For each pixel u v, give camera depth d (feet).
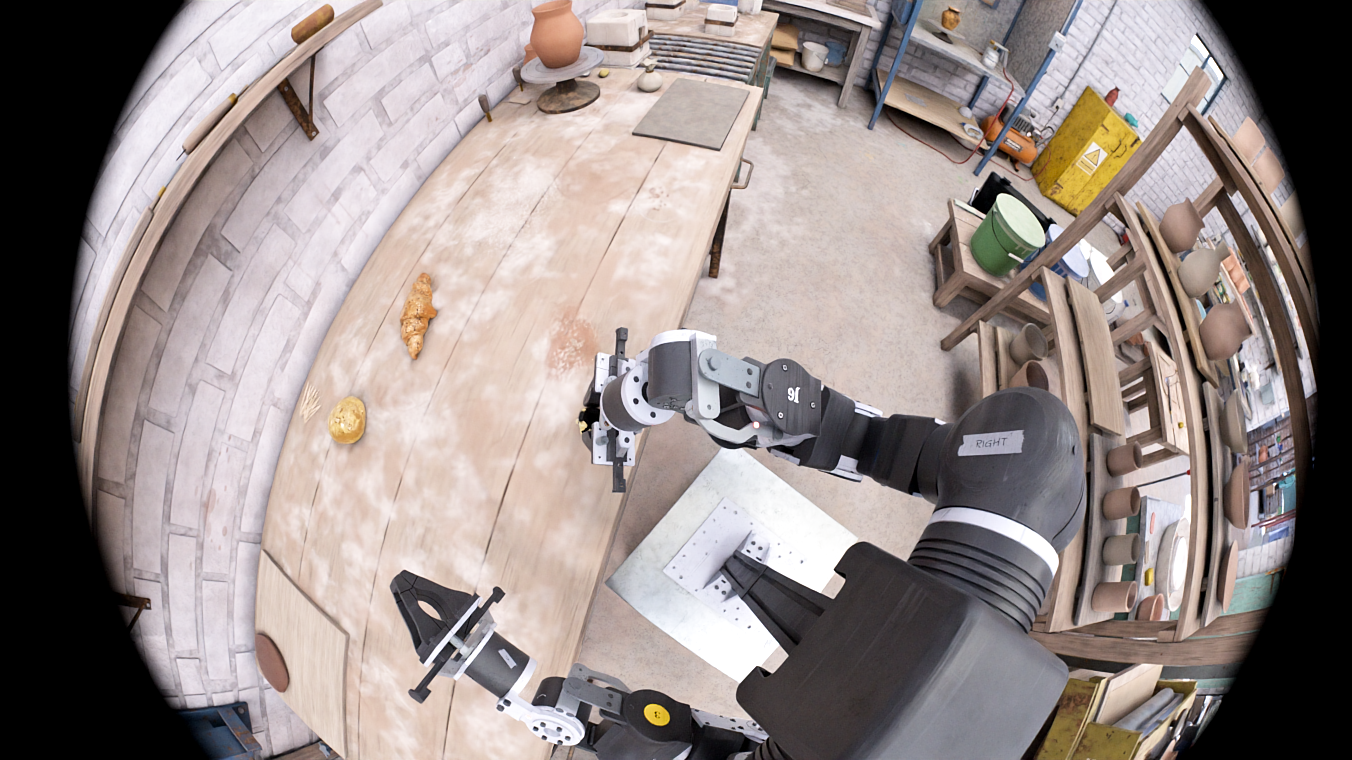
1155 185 4.926
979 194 5.479
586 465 1.614
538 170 2.309
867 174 6.507
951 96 7.176
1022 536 0.455
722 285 5.321
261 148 0.883
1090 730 0.816
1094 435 2.137
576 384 1.752
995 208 3.795
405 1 1.249
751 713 0.563
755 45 3.790
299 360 1.616
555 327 1.859
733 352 4.944
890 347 5.072
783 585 1.355
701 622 2.425
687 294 1.954
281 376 1.477
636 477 4.311
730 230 5.715
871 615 0.529
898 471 0.907
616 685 0.960
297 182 1.242
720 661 2.304
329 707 0.860
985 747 0.246
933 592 0.435
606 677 0.975
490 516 1.498
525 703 0.737
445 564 1.389
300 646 0.984
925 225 6.087
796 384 1.052
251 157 0.846
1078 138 5.314
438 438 1.614
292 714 0.927
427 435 1.614
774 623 1.065
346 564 1.301
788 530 2.707
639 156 2.368
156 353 0.496
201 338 0.815
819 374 4.874
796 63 7.167
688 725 0.846
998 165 7.408
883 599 0.537
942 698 0.295
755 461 2.904
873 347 5.058
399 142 1.920
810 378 1.092
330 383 1.674
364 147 1.639
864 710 0.343
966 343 5.171
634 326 1.875
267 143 0.908
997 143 5.960
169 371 0.595
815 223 5.873
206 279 0.788
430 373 1.737
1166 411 2.449
